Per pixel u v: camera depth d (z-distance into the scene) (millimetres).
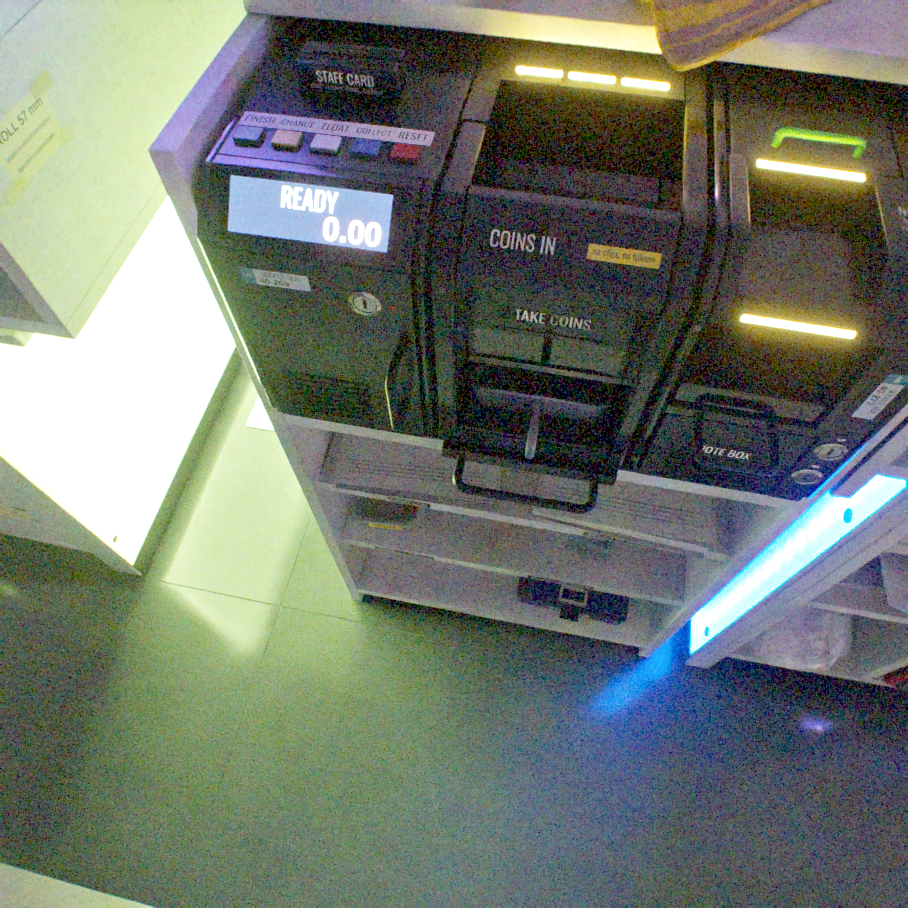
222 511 1332
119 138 574
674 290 413
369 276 449
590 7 470
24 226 487
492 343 631
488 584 1177
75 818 1049
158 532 1286
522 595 1126
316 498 855
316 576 1261
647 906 988
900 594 833
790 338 487
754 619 917
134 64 575
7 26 439
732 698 1143
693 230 403
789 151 440
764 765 1088
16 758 1095
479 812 1056
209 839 1035
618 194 516
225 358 1437
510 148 532
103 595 1242
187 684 1159
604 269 416
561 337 521
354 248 432
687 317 439
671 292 414
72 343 954
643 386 491
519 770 1087
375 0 479
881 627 1013
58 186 514
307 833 1040
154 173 632
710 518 773
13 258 483
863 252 424
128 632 1206
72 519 1034
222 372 1434
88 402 1012
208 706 1140
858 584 865
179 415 1287
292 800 1065
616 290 418
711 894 995
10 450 870
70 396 969
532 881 1006
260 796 1068
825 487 597
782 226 436
